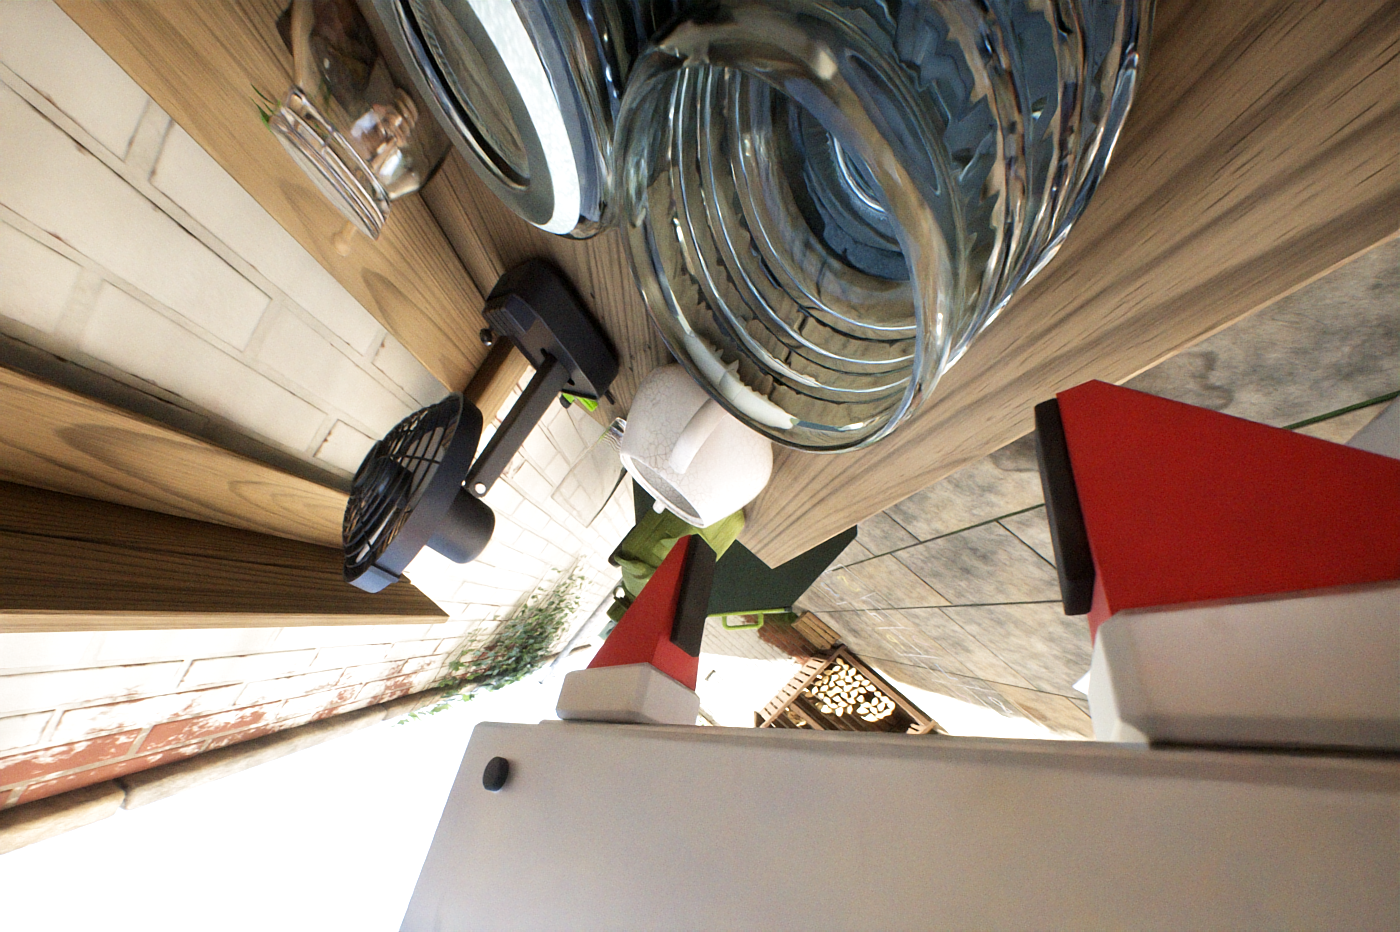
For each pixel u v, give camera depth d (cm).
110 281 32.6
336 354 48.9
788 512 40.2
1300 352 67.5
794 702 526.9
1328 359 66.1
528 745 6.8
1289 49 7.4
